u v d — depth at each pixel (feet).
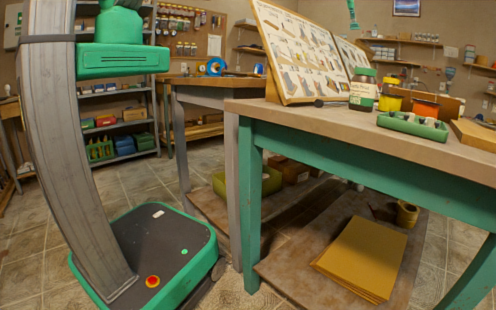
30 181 3.875
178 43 7.128
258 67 3.735
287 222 4.164
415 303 2.213
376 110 1.830
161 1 5.939
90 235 1.197
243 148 1.779
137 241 2.152
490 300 1.825
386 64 9.086
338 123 1.049
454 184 0.793
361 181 1.155
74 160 1.058
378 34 8.898
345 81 2.373
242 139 1.762
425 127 0.857
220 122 9.019
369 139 0.952
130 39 1.403
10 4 1.881
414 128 0.897
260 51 9.641
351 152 1.163
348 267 2.161
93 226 1.228
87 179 1.175
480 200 0.704
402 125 0.936
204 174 5.927
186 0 6.703
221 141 9.016
